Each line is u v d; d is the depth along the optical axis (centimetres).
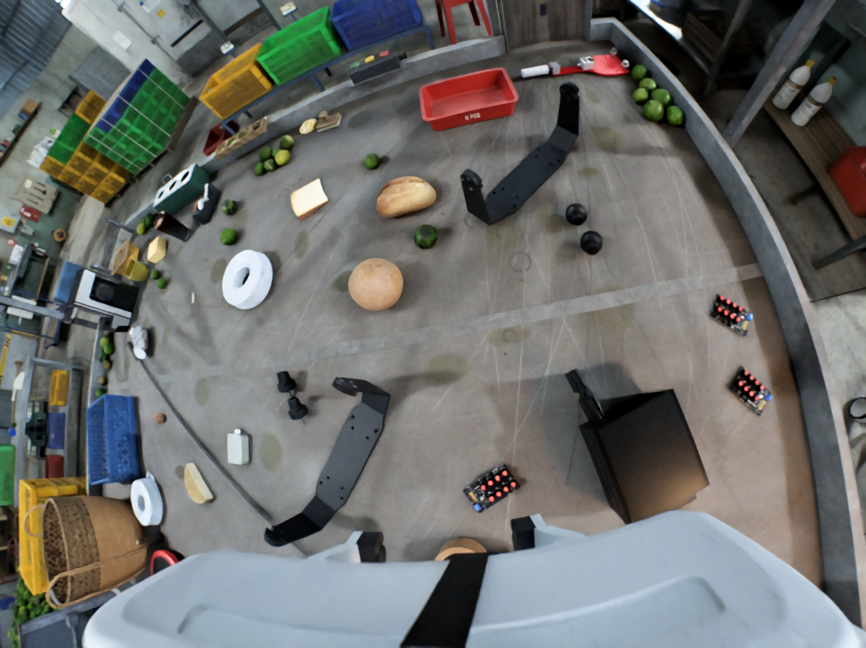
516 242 64.7
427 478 58.2
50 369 335.6
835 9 40.2
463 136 76.8
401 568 8.8
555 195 64.5
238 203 101.3
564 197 63.7
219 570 8.2
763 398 39.5
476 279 65.5
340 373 69.9
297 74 194.6
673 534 6.9
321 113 91.7
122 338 111.7
